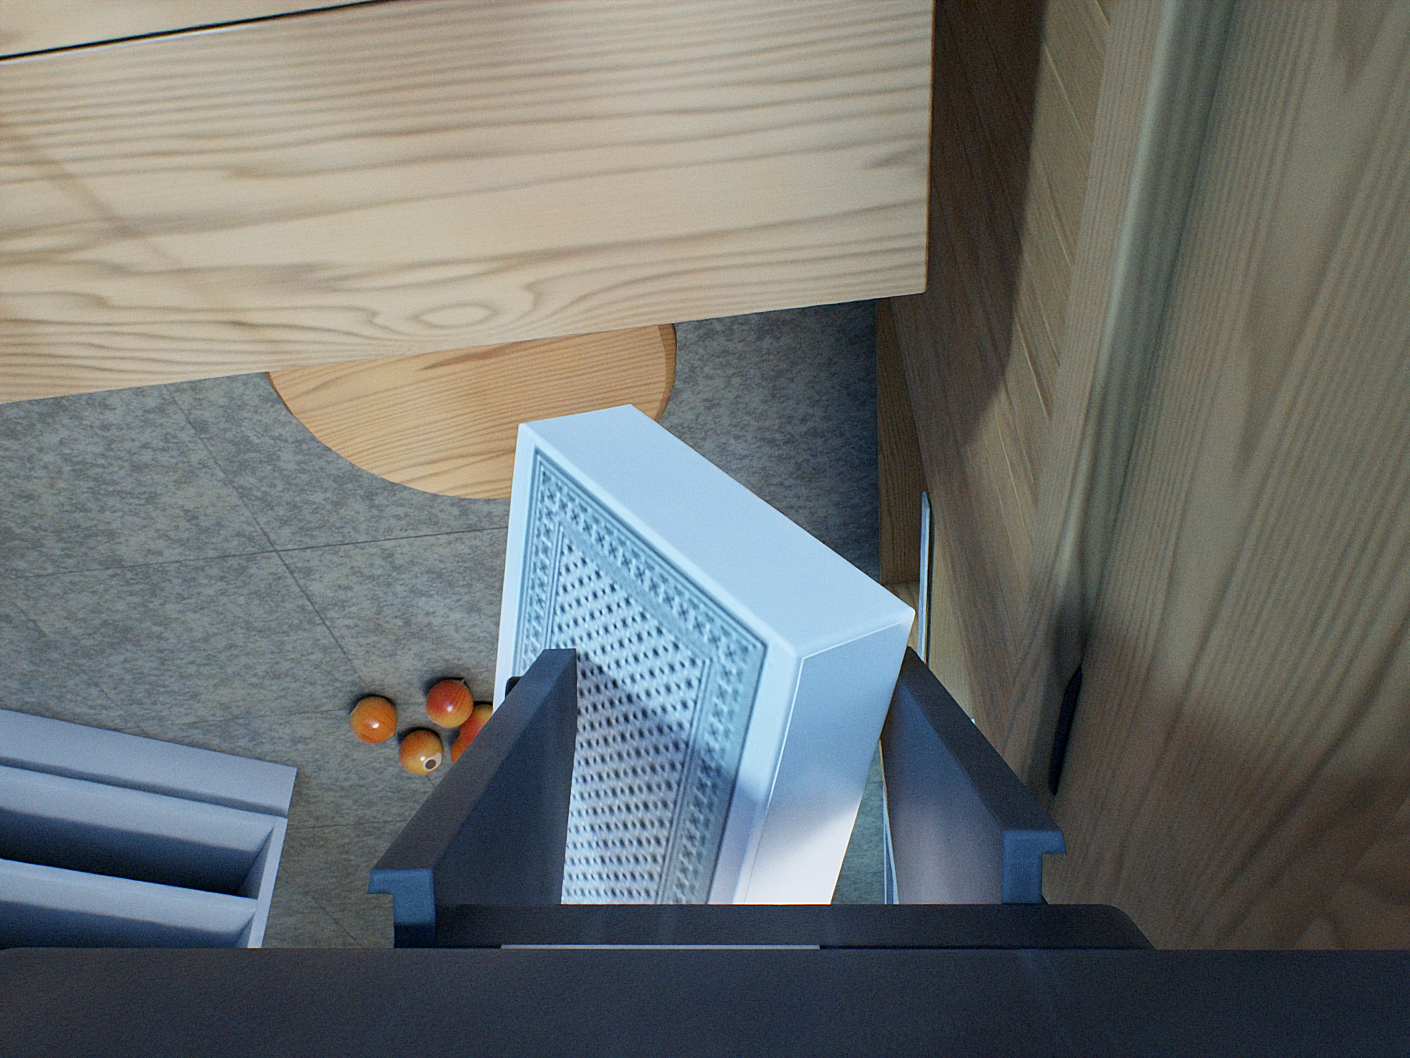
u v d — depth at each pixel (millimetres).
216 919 2048
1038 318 485
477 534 1693
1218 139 246
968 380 684
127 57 364
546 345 817
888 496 1473
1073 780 452
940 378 803
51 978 71
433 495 1625
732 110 381
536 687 139
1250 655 257
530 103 378
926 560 989
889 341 1271
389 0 353
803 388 1475
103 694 2019
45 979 71
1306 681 229
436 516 1660
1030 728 463
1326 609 217
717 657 136
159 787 2096
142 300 439
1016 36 472
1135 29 252
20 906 1990
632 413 171
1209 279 259
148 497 1620
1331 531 212
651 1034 64
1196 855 309
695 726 143
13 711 2056
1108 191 283
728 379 1461
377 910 2796
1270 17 215
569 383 845
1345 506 206
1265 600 245
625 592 149
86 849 2185
